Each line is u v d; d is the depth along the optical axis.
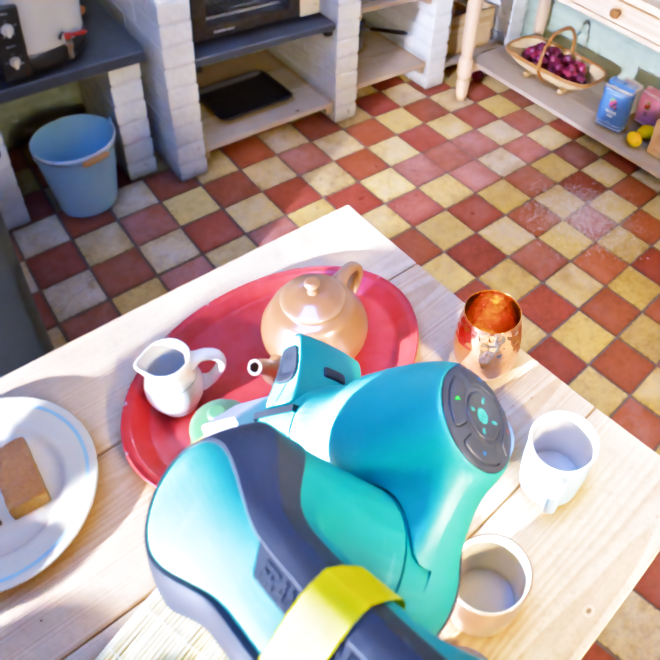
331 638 0.191
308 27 2.184
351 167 2.325
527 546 0.672
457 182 2.410
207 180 2.069
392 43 2.878
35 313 0.977
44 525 0.518
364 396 0.368
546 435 0.751
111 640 0.464
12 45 1.387
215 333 0.780
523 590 0.574
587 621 0.617
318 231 0.982
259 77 2.468
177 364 0.695
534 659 0.573
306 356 0.443
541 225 2.331
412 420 0.343
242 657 0.199
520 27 3.232
